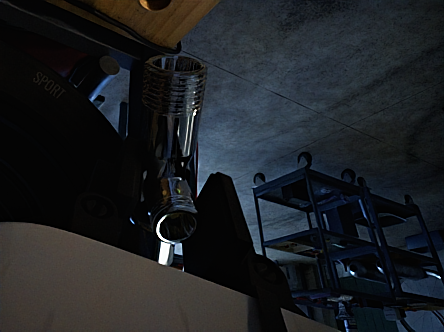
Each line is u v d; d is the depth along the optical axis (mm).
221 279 110
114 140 509
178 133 124
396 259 2667
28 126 567
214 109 2195
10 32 801
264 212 3582
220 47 1771
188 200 123
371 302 2271
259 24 1644
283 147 2534
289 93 2042
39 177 613
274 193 2742
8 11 473
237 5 1563
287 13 1588
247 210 3555
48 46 835
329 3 1537
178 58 132
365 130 2319
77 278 61
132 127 496
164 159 128
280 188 2663
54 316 54
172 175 131
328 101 2088
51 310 55
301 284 5228
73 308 56
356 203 2905
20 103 499
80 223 94
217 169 2852
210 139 2484
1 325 51
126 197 108
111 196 116
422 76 1885
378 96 2033
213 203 133
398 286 2393
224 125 2335
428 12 1555
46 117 502
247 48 1769
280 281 106
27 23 488
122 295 61
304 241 2499
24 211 720
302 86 1988
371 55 1776
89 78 538
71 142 502
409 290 4123
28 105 498
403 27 1626
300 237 2437
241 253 112
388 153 2545
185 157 130
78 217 96
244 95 2072
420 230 3837
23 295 55
